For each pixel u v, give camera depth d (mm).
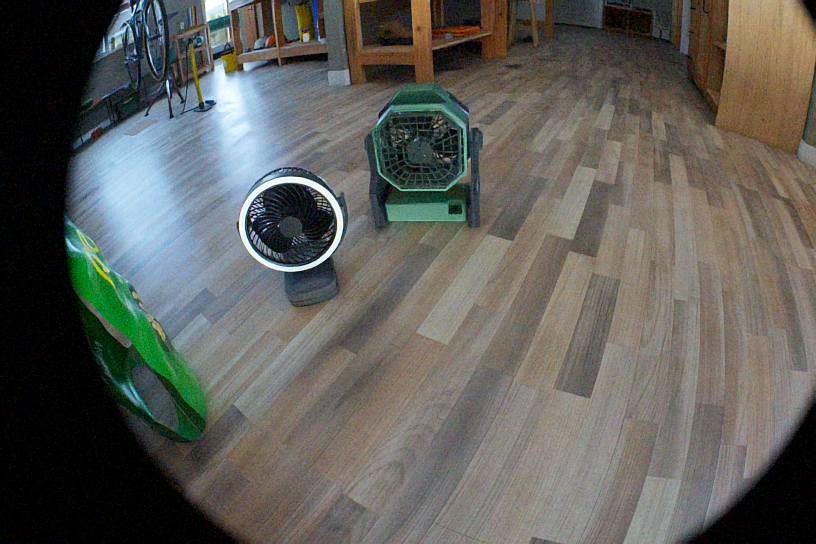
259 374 490
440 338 571
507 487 356
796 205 842
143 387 403
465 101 1589
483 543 287
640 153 1130
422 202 811
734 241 724
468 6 3051
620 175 1003
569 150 1143
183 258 729
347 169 1077
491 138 1228
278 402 451
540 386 487
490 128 1305
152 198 1011
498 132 1272
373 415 451
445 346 558
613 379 481
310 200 630
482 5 2241
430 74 1772
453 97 736
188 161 1269
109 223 875
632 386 465
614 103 1595
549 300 631
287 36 3596
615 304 609
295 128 1437
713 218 809
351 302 637
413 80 1972
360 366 523
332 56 1927
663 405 425
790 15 887
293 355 531
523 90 1735
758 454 294
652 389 453
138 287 623
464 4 2976
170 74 3819
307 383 488
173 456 312
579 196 913
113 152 1688
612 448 385
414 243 777
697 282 630
